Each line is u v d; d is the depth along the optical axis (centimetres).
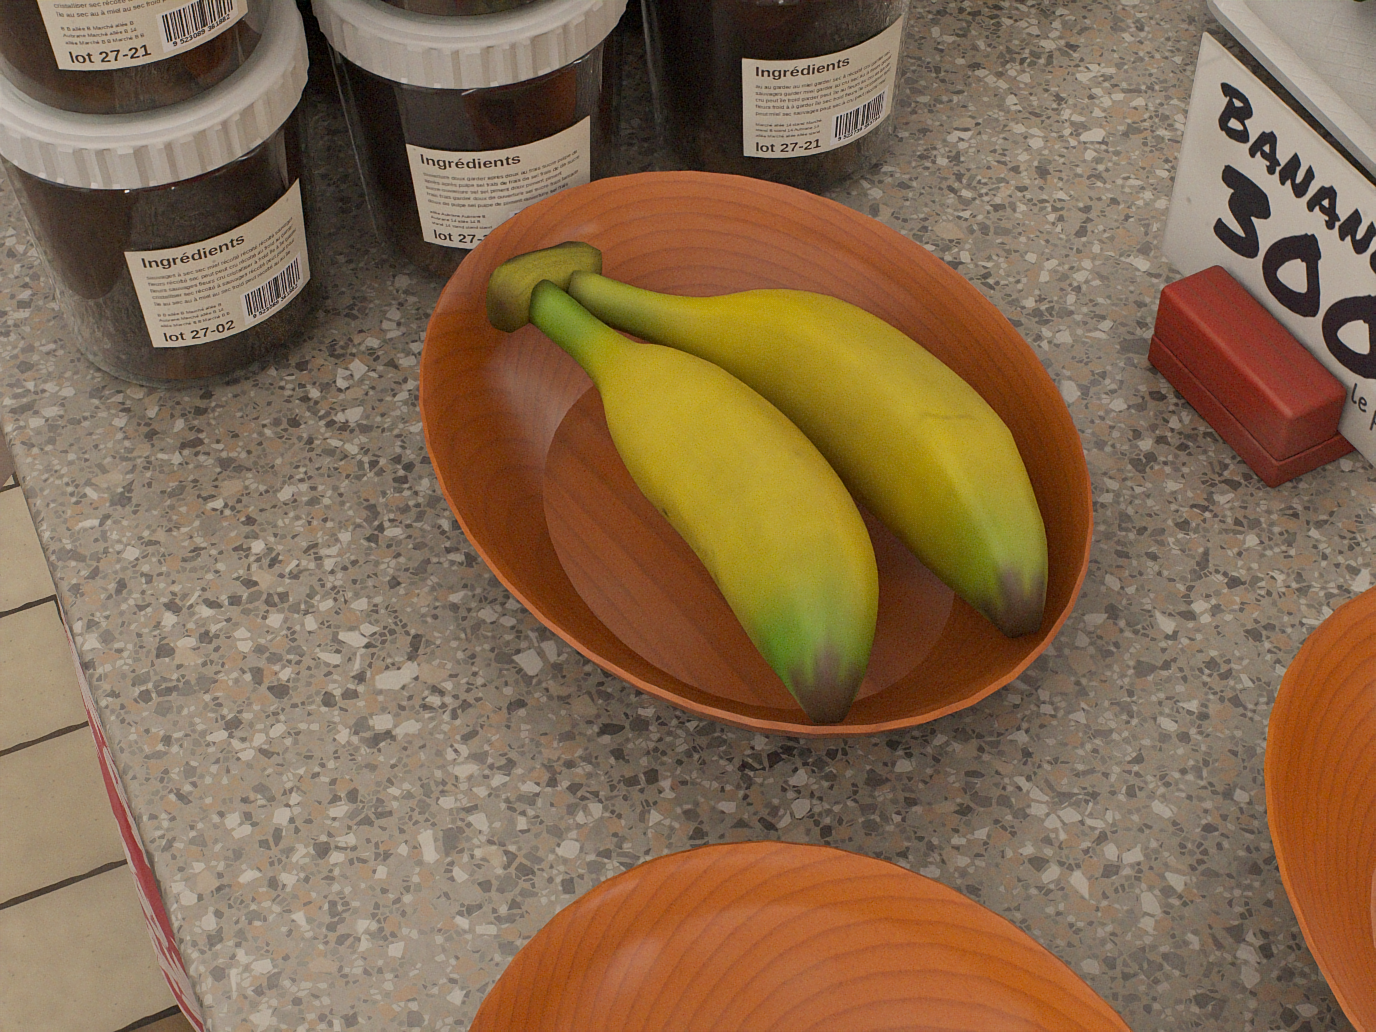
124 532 57.8
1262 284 58.8
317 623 55.8
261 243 58.1
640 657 54.2
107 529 57.9
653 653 54.5
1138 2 71.9
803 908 46.8
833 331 54.1
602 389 54.9
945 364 58.1
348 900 50.6
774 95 62.2
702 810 52.0
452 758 53.1
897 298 59.1
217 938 50.0
